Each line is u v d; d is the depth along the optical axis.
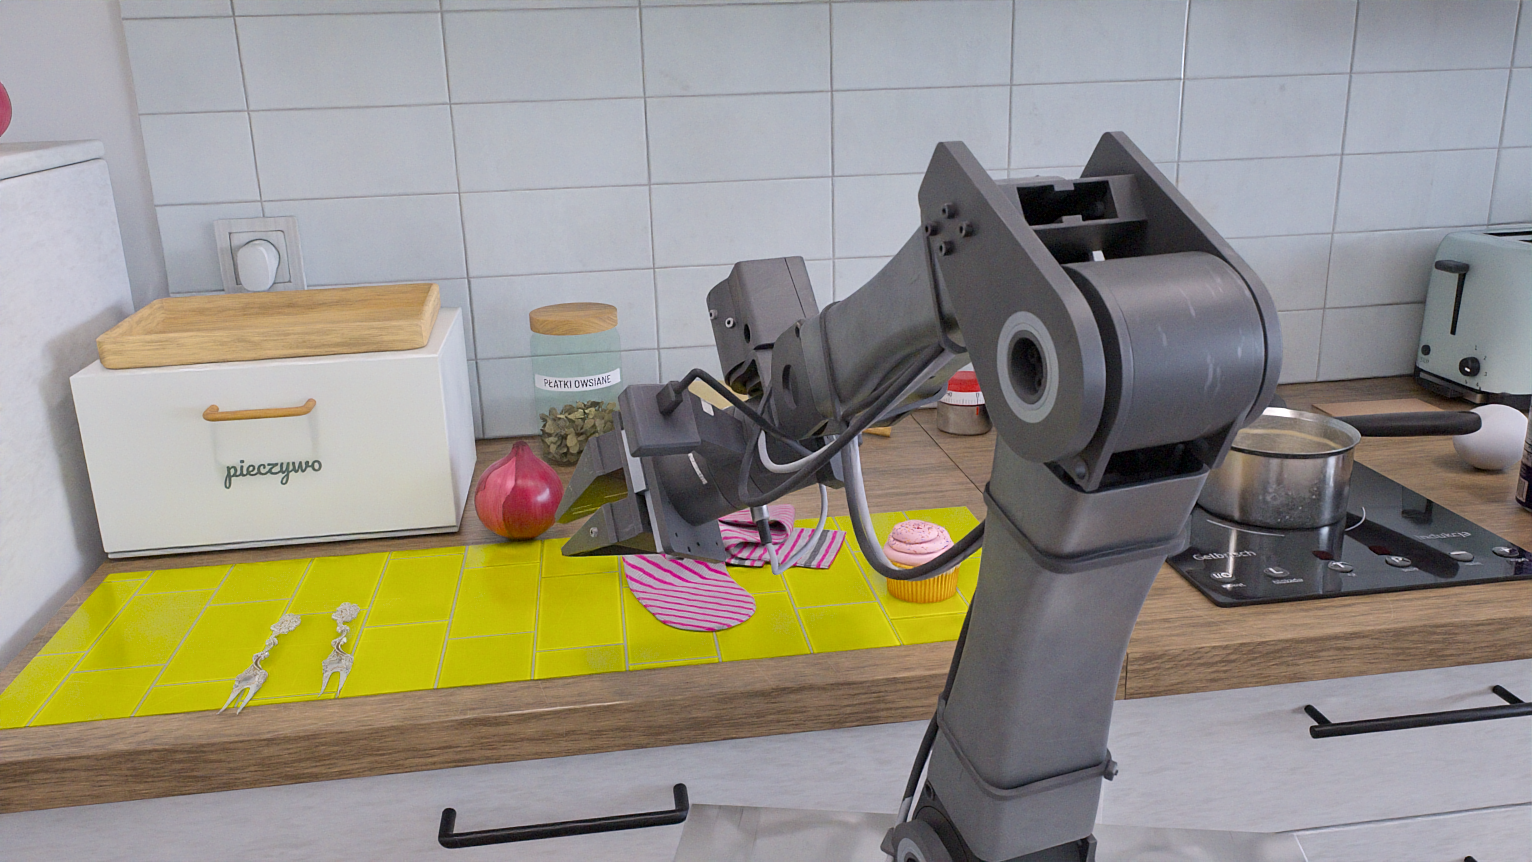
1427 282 1.491
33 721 0.813
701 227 1.346
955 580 0.954
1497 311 1.342
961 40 1.327
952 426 1.348
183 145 1.247
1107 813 0.950
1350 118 1.416
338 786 0.828
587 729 0.820
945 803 0.533
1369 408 1.396
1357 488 1.146
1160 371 0.384
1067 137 1.375
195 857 0.828
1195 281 0.398
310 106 1.254
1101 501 0.414
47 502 1.020
